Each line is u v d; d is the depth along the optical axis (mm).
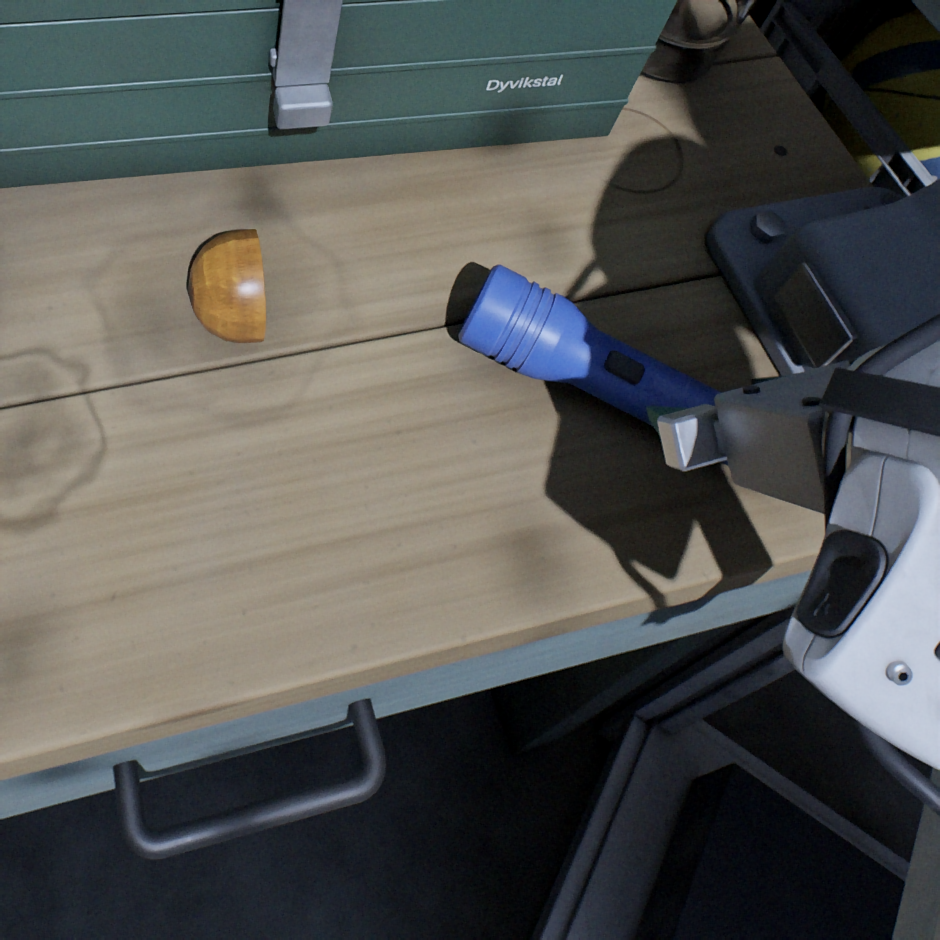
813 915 917
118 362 517
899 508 295
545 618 458
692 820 1003
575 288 568
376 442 503
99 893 1084
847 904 924
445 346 539
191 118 559
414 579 464
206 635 442
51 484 476
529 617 458
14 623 438
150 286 546
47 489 475
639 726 1102
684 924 905
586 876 1014
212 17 503
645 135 643
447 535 477
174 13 499
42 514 468
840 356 504
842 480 317
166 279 550
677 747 1082
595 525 486
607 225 597
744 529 491
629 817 1039
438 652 448
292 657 439
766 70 689
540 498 492
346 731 1198
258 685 431
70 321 529
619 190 614
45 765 431
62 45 500
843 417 322
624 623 551
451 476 495
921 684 291
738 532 490
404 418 512
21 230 561
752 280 564
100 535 464
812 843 951
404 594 459
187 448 493
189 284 513
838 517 314
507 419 516
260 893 1096
